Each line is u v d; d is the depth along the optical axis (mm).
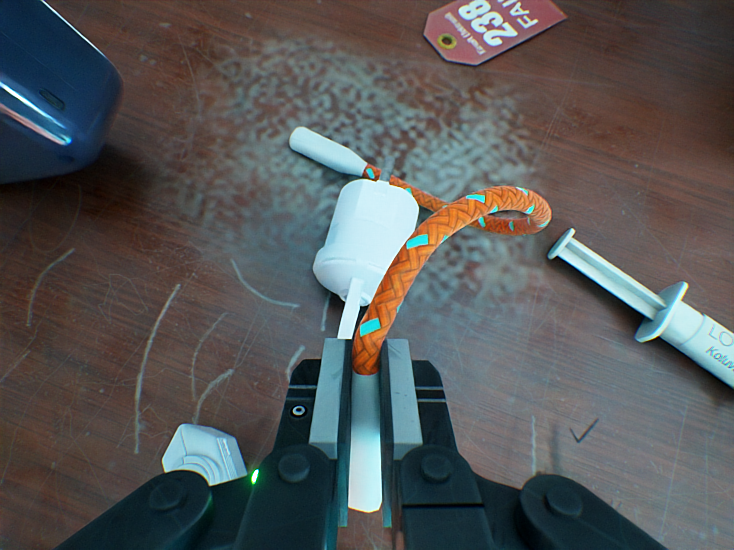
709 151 256
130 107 240
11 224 214
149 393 193
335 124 245
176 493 69
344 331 175
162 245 215
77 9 259
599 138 254
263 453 188
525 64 268
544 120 255
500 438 196
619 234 234
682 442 201
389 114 249
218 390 195
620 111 261
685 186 247
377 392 111
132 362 196
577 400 204
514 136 250
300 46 261
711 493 194
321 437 83
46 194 220
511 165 244
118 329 201
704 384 210
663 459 198
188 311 205
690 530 189
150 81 246
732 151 257
